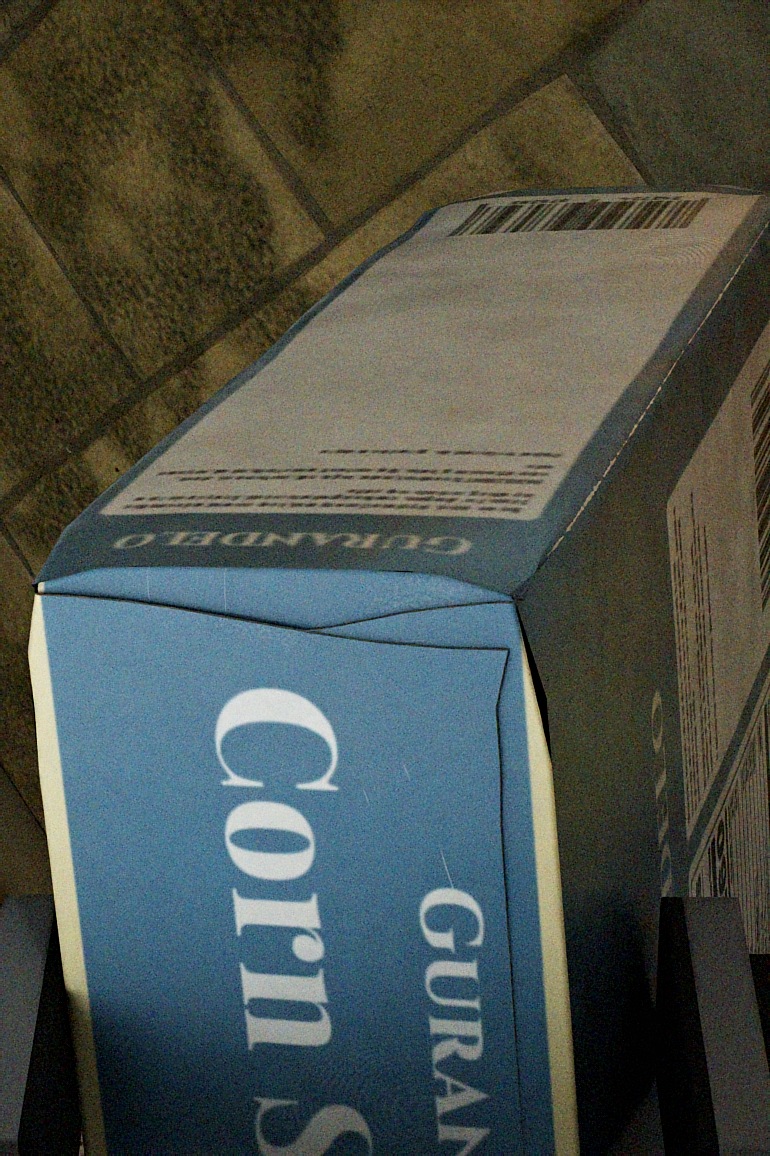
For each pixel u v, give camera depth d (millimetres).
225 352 1894
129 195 1895
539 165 1631
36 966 264
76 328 1996
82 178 1921
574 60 1582
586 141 1598
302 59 1728
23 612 2194
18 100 1933
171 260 1893
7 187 1986
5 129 1957
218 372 1908
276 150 1780
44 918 270
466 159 1668
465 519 247
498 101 1634
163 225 1883
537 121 1617
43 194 1958
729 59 1505
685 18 1514
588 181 1610
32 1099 248
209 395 1925
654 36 1533
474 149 1660
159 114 1840
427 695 238
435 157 1687
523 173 1642
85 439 2047
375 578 237
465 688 236
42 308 2013
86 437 2045
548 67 1597
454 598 235
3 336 2060
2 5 1903
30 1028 256
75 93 1889
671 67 1534
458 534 244
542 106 1610
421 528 246
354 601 239
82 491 2073
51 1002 259
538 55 1596
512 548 240
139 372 1967
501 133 1640
